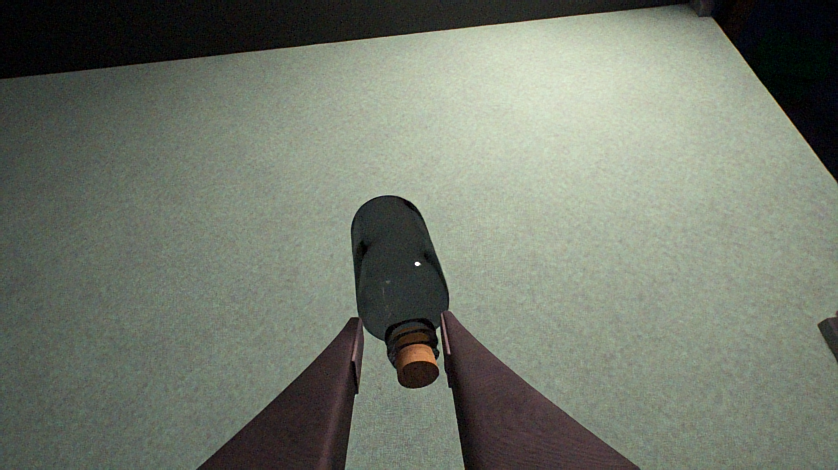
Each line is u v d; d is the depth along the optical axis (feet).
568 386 1.238
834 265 1.361
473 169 1.740
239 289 1.533
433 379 0.531
